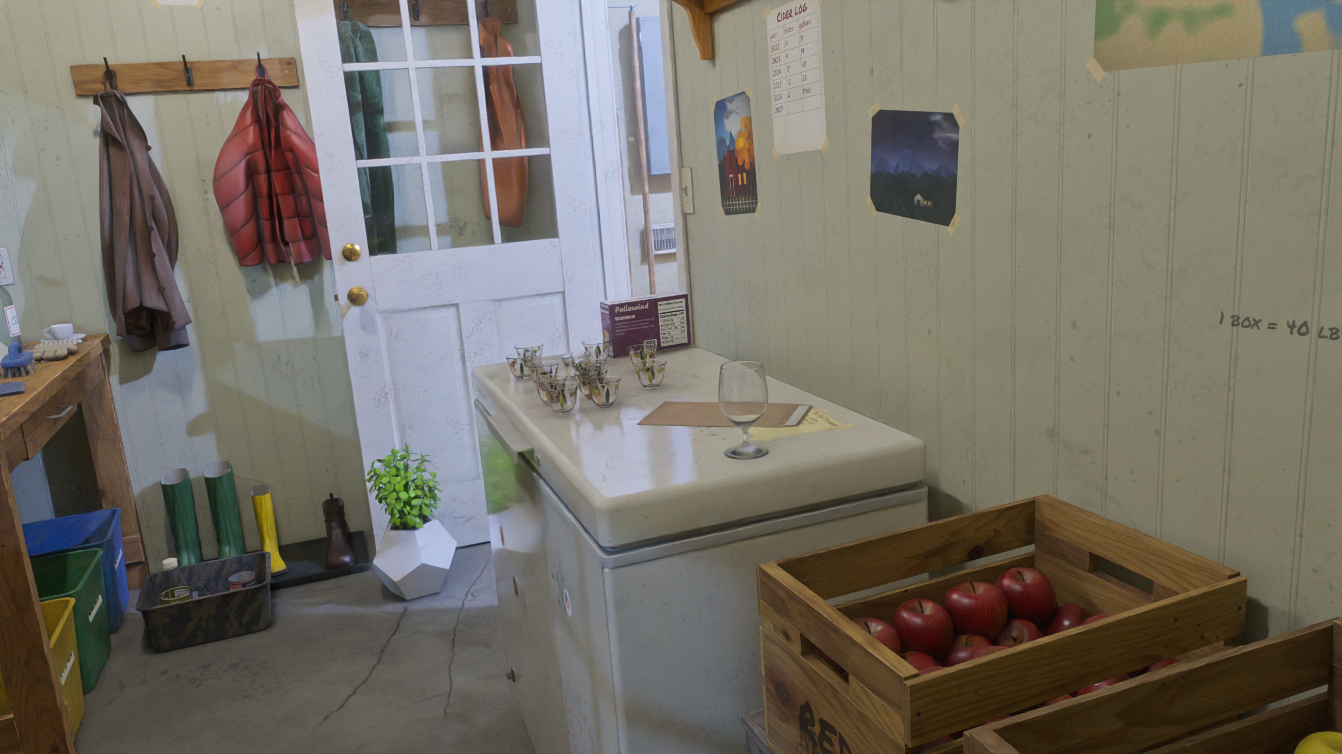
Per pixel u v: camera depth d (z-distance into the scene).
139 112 3.086
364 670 2.618
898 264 1.641
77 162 3.051
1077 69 1.211
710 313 2.454
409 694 2.482
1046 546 1.311
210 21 3.110
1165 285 1.134
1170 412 1.155
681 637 1.379
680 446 1.520
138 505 3.299
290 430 3.430
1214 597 1.037
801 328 2.004
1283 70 0.963
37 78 2.973
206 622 2.821
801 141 1.888
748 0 2.011
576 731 1.673
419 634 2.799
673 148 2.488
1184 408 1.135
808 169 1.880
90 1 2.985
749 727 1.280
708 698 1.414
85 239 3.098
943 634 1.150
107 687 2.628
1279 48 0.963
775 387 1.845
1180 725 0.899
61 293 3.102
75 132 3.035
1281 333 1.007
